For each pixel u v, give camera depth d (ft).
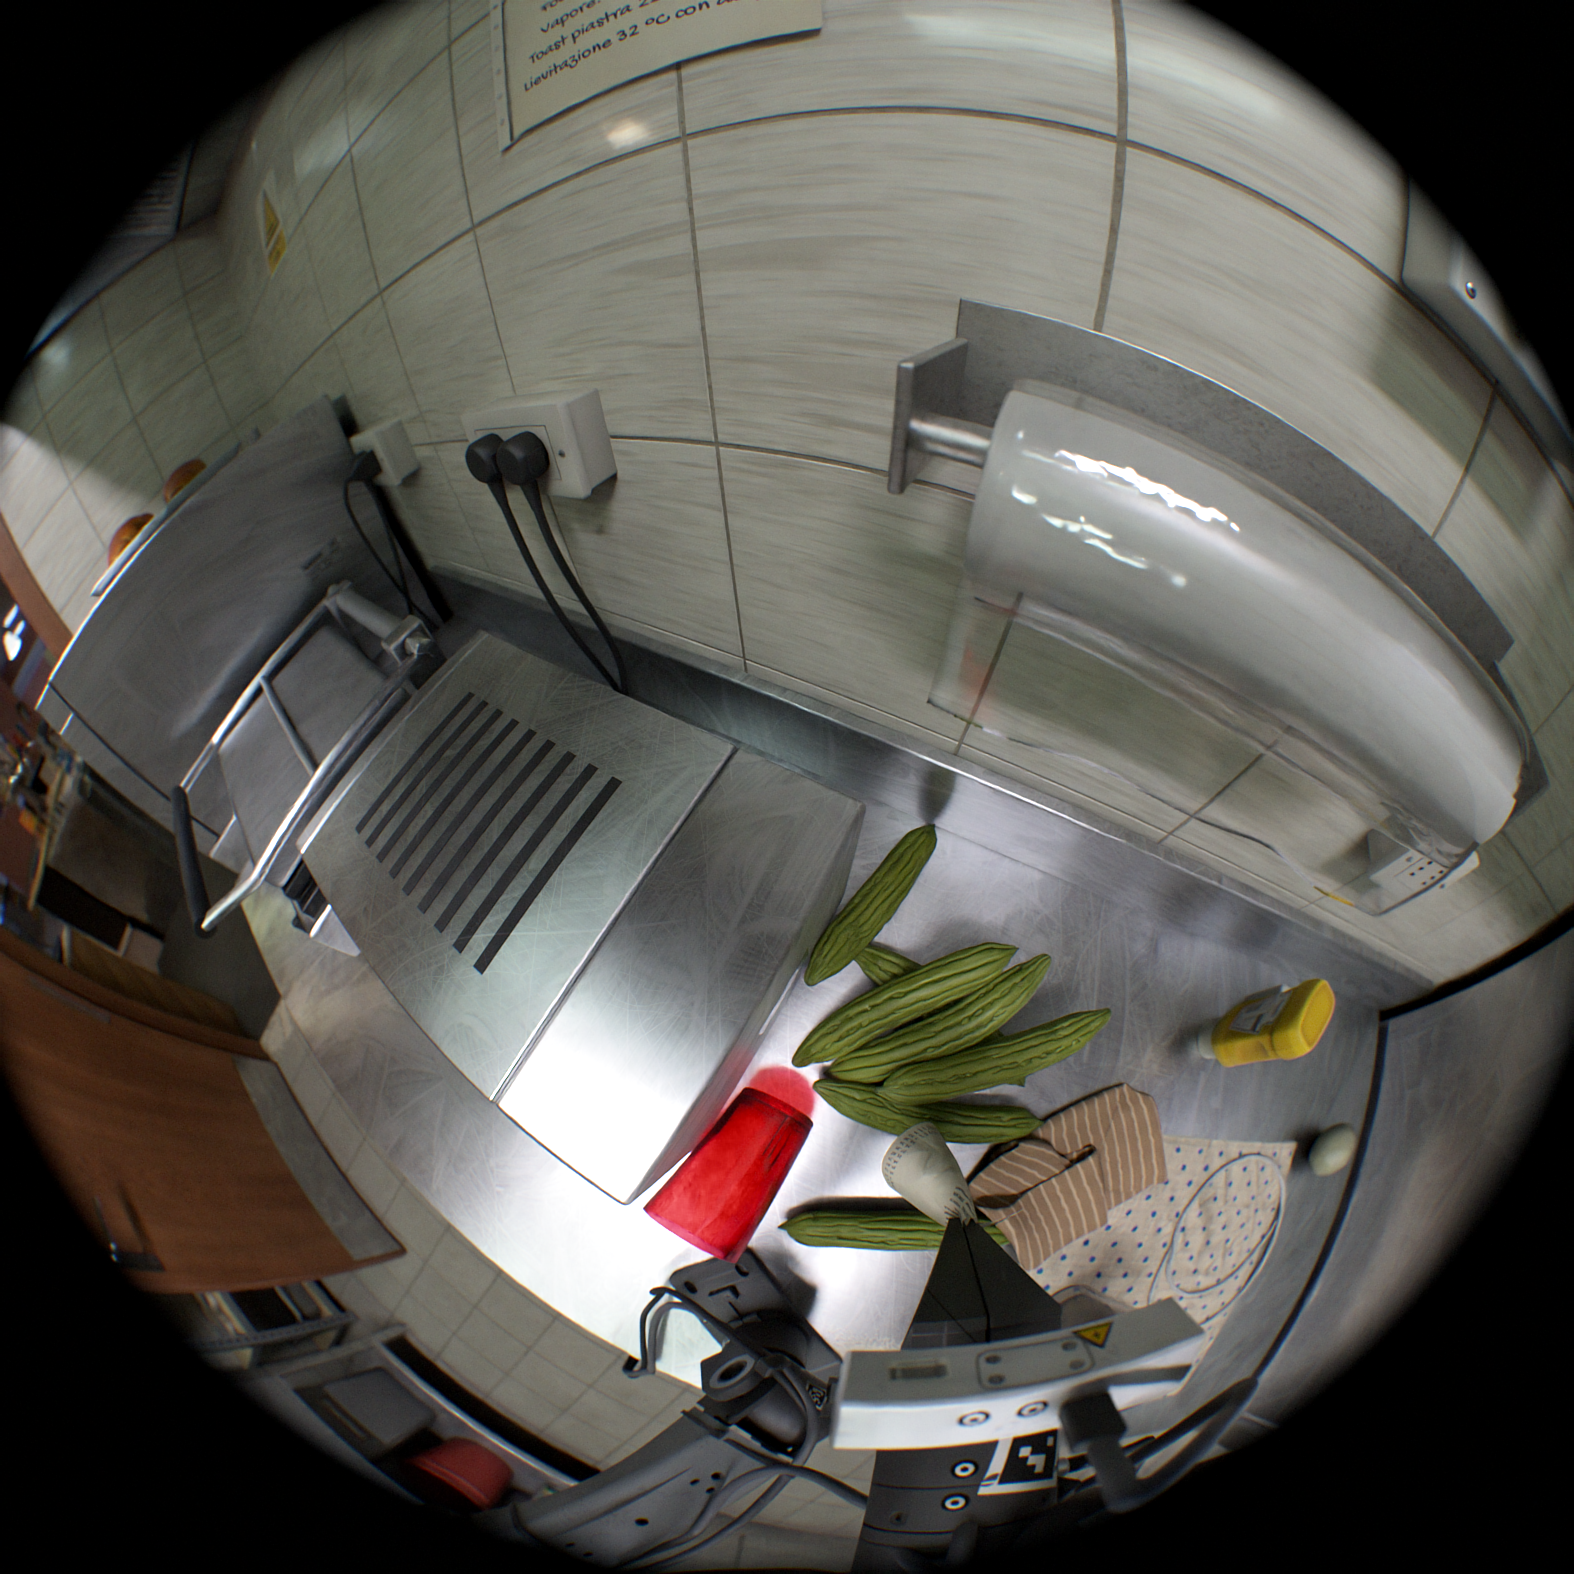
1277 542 0.288
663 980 0.707
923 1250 0.722
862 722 1.348
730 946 0.739
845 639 1.175
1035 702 1.011
